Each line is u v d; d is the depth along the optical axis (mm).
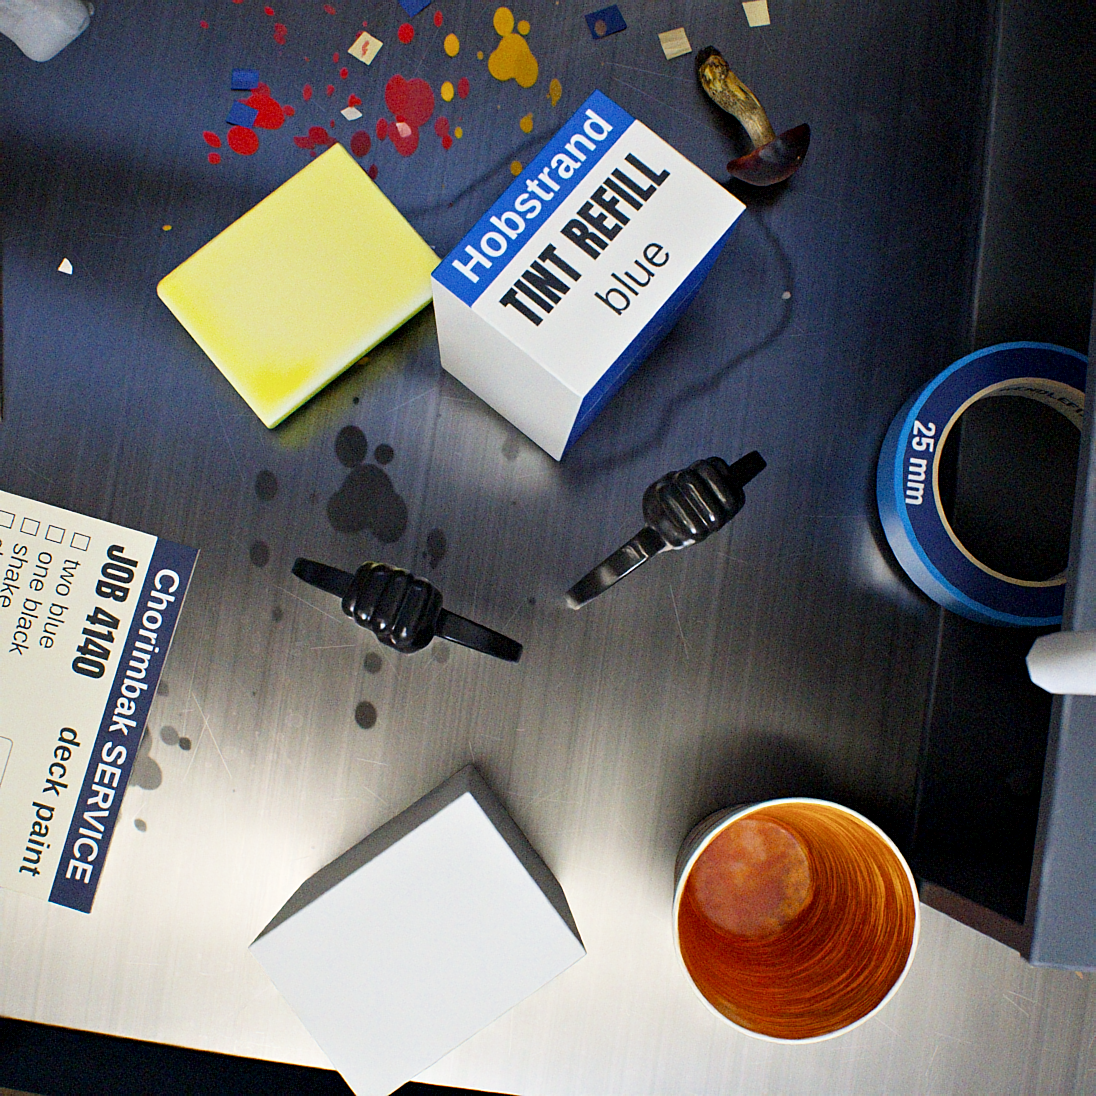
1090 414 356
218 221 562
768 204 571
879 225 572
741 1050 540
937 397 533
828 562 559
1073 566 353
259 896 539
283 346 526
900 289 570
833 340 567
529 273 431
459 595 552
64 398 553
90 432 553
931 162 576
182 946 536
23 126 563
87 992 533
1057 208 568
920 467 530
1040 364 535
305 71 569
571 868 544
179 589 546
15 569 544
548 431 515
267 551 550
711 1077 539
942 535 528
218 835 540
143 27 569
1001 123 570
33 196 560
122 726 540
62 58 566
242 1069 814
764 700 553
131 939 535
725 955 515
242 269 528
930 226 573
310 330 527
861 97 577
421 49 572
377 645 549
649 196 434
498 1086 535
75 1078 746
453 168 568
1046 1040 545
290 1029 534
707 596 556
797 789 550
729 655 554
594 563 555
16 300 556
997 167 569
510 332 429
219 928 537
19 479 550
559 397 450
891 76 579
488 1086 535
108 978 533
